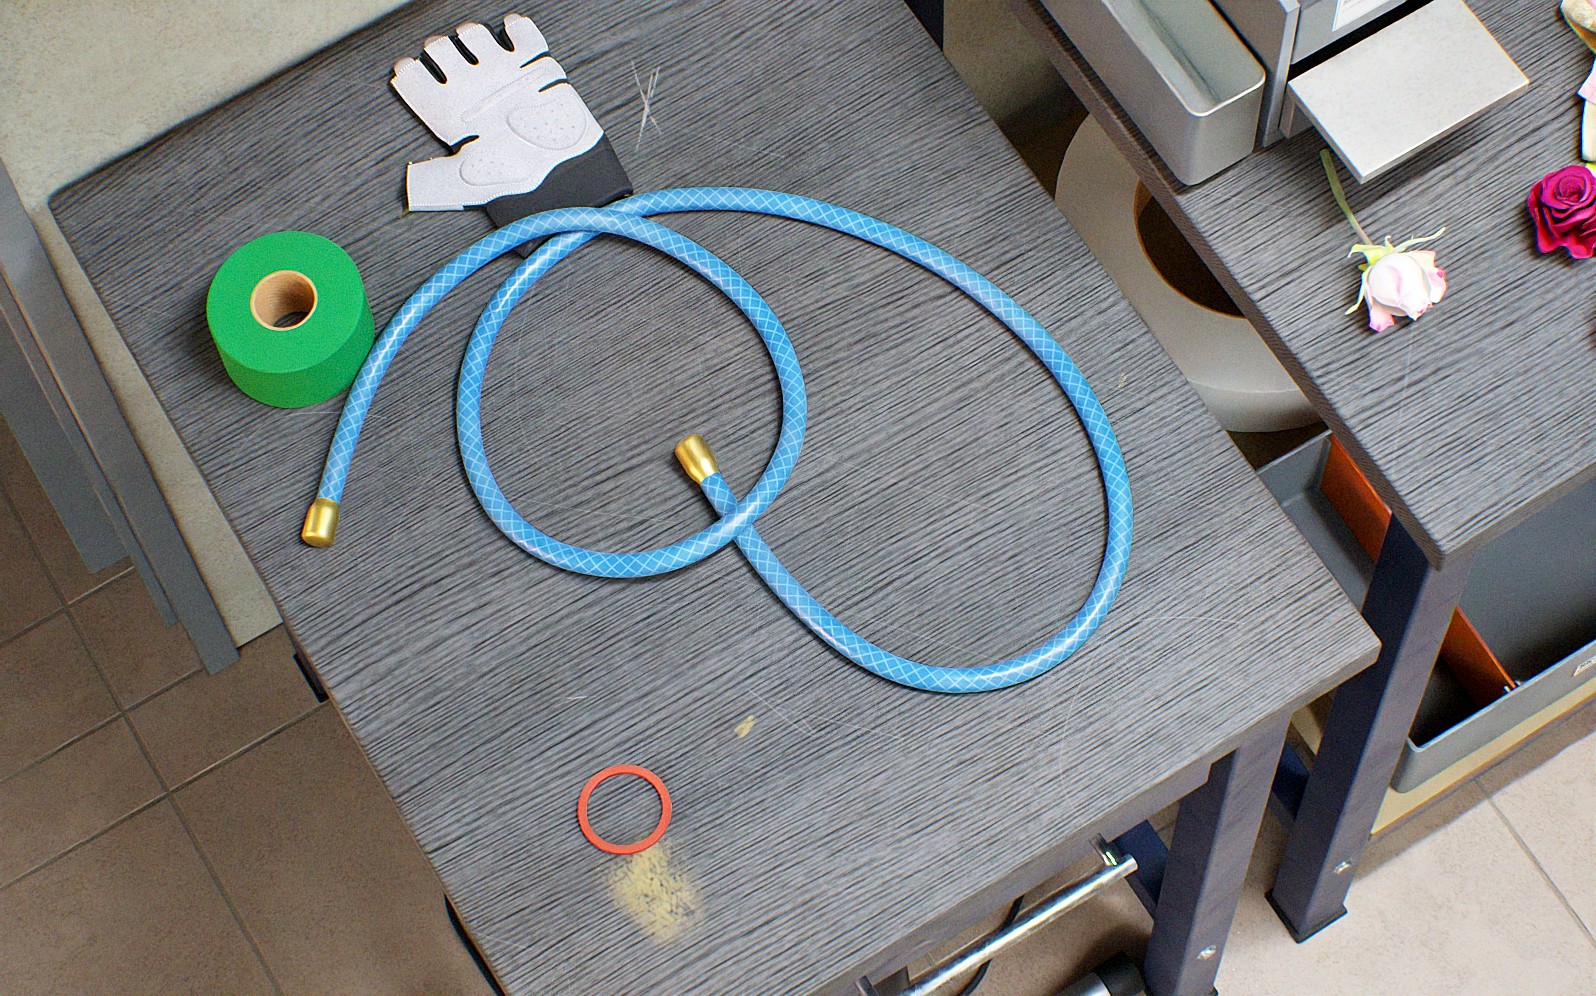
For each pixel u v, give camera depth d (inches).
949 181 86.76
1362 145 78.47
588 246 86.25
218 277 83.85
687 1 89.41
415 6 89.62
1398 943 110.08
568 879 78.90
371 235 86.60
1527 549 107.33
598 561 81.56
